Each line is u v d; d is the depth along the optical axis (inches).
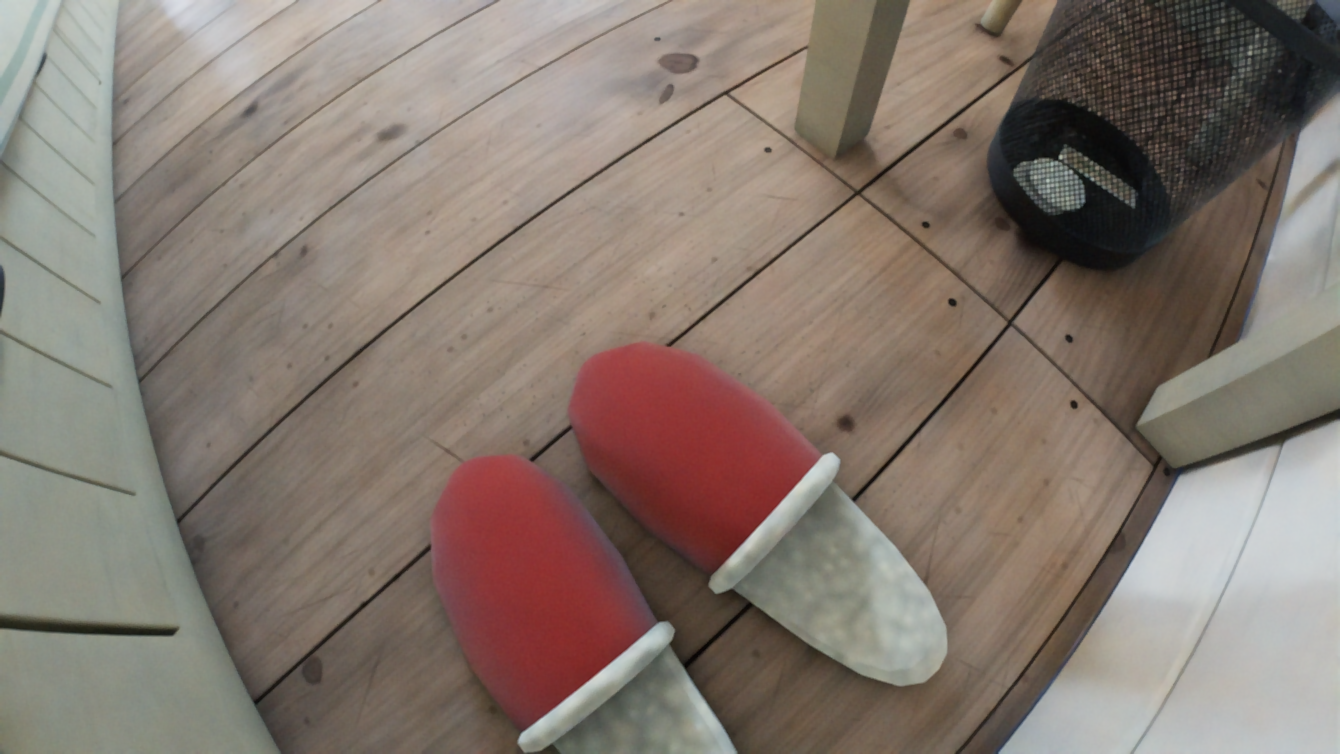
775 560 10.98
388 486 12.09
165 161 16.79
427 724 10.05
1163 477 12.33
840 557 11.00
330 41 19.13
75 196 11.78
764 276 14.38
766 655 10.89
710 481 9.80
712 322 13.84
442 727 10.05
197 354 13.34
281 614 10.73
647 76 17.44
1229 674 6.26
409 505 11.93
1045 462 12.52
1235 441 10.08
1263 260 15.34
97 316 10.86
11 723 3.32
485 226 14.97
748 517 9.42
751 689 10.61
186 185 16.13
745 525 9.39
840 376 13.34
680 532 10.08
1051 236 14.39
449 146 16.24
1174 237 15.46
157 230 15.31
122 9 24.35
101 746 4.67
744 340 13.67
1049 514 12.02
